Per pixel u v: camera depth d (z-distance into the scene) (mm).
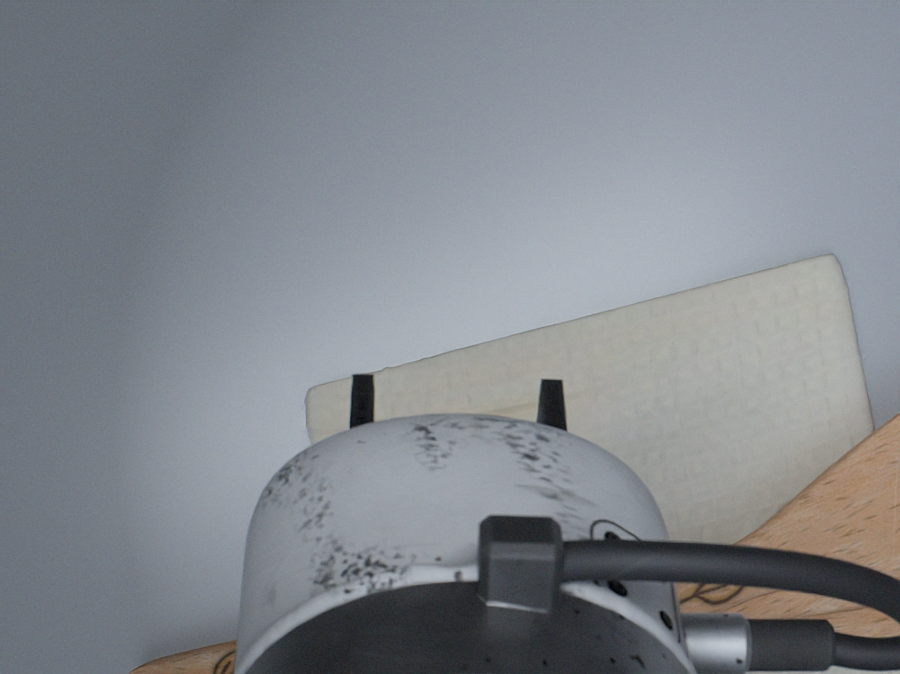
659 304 579
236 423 570
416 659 260
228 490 570
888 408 601
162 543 566
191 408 568
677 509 580
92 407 563
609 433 577
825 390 587
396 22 578
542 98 585
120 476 565
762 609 564
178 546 567
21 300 560
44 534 561
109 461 564
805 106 598
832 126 599
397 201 578
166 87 567
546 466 315
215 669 544
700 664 318
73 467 562
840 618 579
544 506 307
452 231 581
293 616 275
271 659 272
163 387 567
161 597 566
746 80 595
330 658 264
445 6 581
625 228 589
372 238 577
